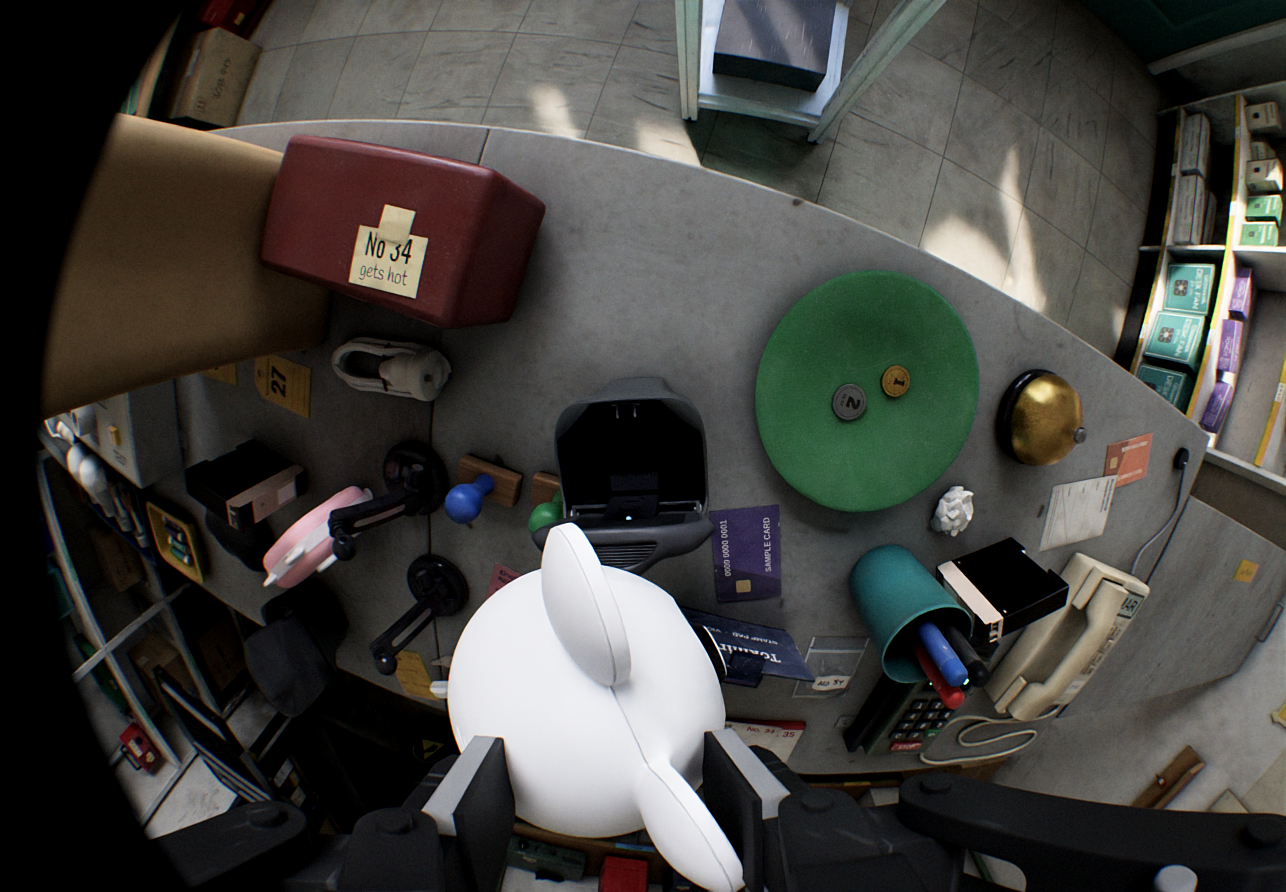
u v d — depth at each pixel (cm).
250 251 14.8
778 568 35.1
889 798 172.5
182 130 6.6
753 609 36.2
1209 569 47.7
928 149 104.6
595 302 27.4
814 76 77.0
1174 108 91.7
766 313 28.9
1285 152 61.2
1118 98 99.4
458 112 86.5
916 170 106.5
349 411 27.0
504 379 28.1
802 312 27.6
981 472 34.7
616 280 27.1
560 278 26.6
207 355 13.3
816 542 34.8
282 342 19.8
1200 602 50.4
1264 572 55.3
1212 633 56.5
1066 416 28.6
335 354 23.8
